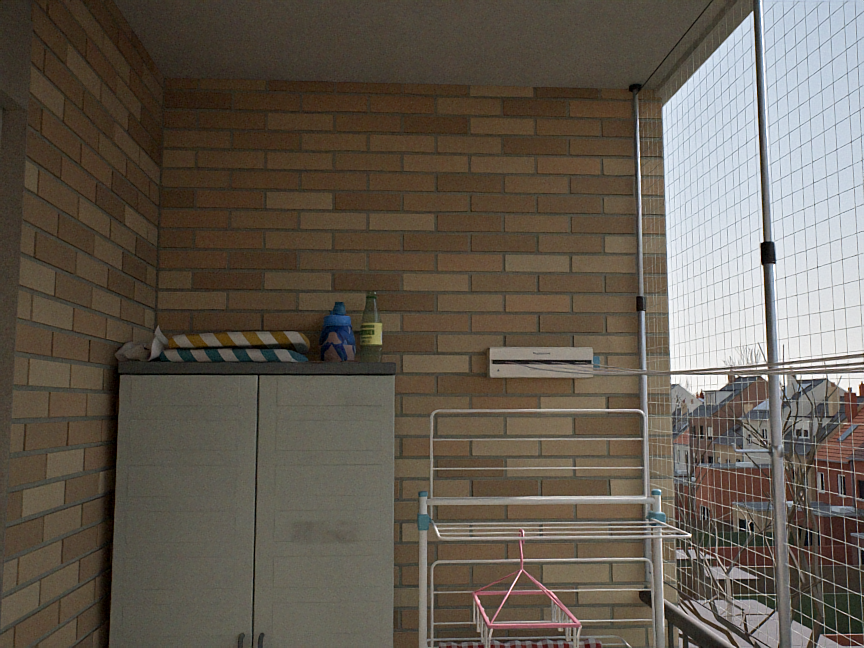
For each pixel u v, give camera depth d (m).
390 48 2.280
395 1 2.015
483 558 2.387
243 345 2.049
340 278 2.448
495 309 2.467
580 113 2.550
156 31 2.177
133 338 2.193
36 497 1.584
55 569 1.693
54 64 1.658
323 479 1.985
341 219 2.468
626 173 2.539
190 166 2.456
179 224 2.435
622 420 2.455
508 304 2.471
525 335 2.466
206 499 1.964
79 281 1.805
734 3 1.981
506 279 2.480
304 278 2.441
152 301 2.371
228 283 2.425
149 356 2.062
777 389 1.613
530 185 2.516
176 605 1.932
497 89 2.542
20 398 1.513
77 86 1.783
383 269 2.459
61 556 1.719
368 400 2.012
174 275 2.418
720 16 2.063
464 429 2.424
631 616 2.396
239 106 2.485
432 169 2.502
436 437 2.421
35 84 1.567
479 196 2.502
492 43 2.248
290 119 2.490
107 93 1.974
